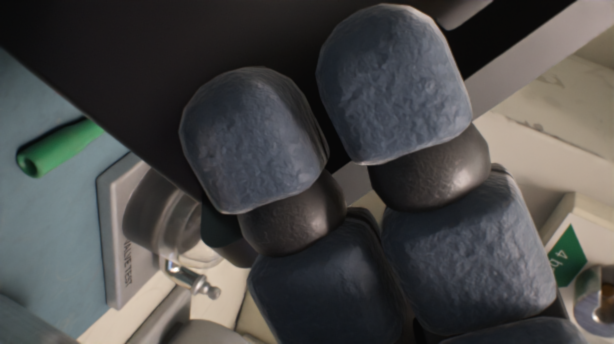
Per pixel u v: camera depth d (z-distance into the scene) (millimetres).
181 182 143
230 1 121
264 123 65
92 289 304
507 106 362
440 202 64
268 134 65
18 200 214
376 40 59
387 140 62
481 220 62
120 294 315
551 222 351
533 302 64
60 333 213
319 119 132
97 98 129
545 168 351
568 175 347
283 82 70
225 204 69
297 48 129
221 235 125
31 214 225
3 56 175
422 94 59
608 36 481
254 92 65
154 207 269
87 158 242
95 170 252
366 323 69
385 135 62
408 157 63
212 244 124
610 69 486
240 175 67
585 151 338
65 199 242
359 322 70
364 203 537
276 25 125
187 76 129
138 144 136
